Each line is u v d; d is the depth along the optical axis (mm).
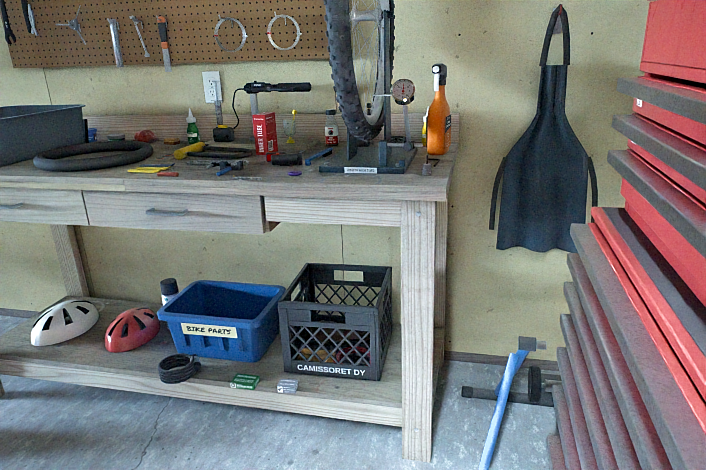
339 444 1715
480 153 1829
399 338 1979
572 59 1664
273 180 1386
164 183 1444
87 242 2364
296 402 1715
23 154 1760
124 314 2038
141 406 1935
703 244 523
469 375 2044
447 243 1971
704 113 536
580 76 1675
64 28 2004
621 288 741
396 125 1843
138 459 1682
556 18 1598
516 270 1945
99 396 2000
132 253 2327
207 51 1905
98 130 2128
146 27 1927
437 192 1276
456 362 2130
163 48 1902
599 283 760
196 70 1966
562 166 1740
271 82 1915
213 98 1983
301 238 2106
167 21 1901
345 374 1733
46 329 2038
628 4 1579
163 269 2317
